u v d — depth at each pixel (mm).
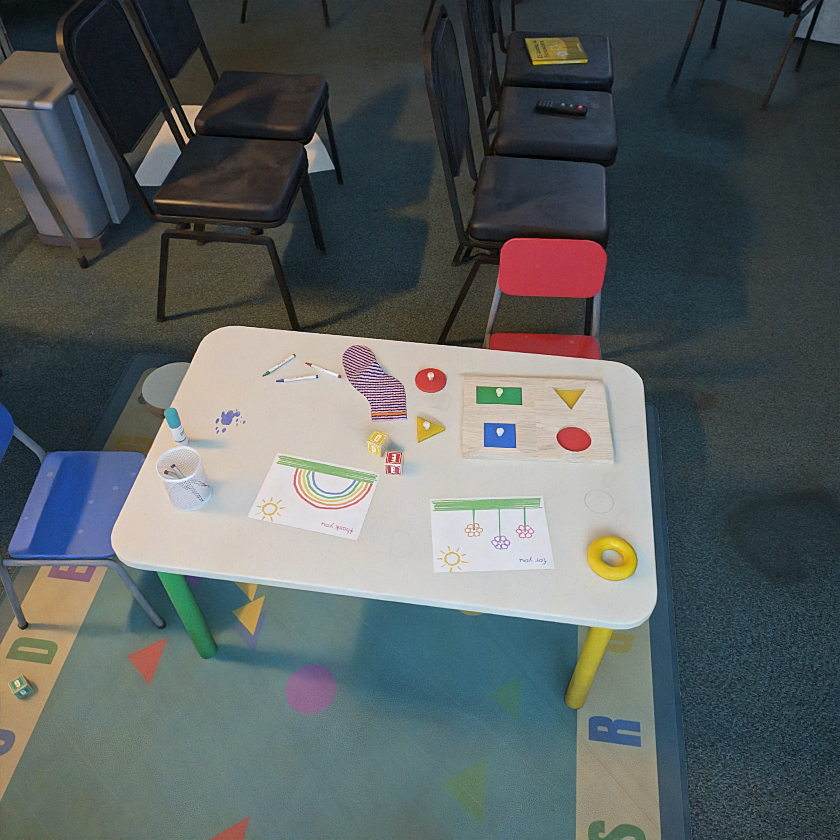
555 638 1852
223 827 1587
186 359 2481
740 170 3197
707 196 3075
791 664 1813
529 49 2879
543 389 1658
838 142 3337
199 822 1594
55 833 1582
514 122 2553
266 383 1690
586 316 2331
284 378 1689
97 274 2774
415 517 1460
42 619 1892
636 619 1322
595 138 2484
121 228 2956
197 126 2585
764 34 4045
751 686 1780
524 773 1653
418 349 1758
